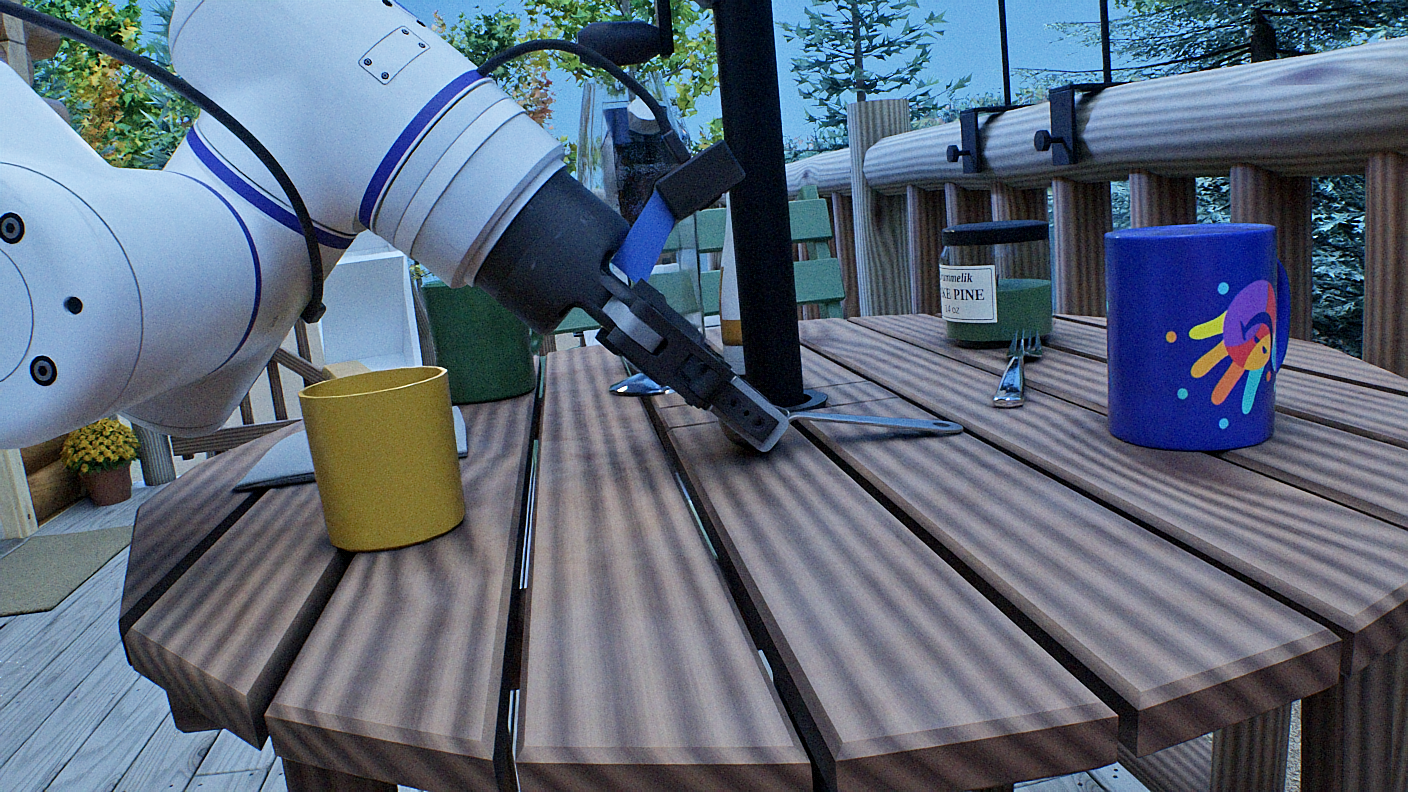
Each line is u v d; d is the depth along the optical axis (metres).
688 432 0.560
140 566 0.401
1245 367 0.415
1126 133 0.962
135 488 3.547
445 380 0.416
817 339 0.864
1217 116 0.823
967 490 0.407
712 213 1.264
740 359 0.724
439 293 0.697
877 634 0.283
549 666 0.282
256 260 0.414
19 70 3.208
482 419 0.654
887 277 1.862
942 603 0.300
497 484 0.487
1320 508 0.340
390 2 0.439
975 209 1.464
